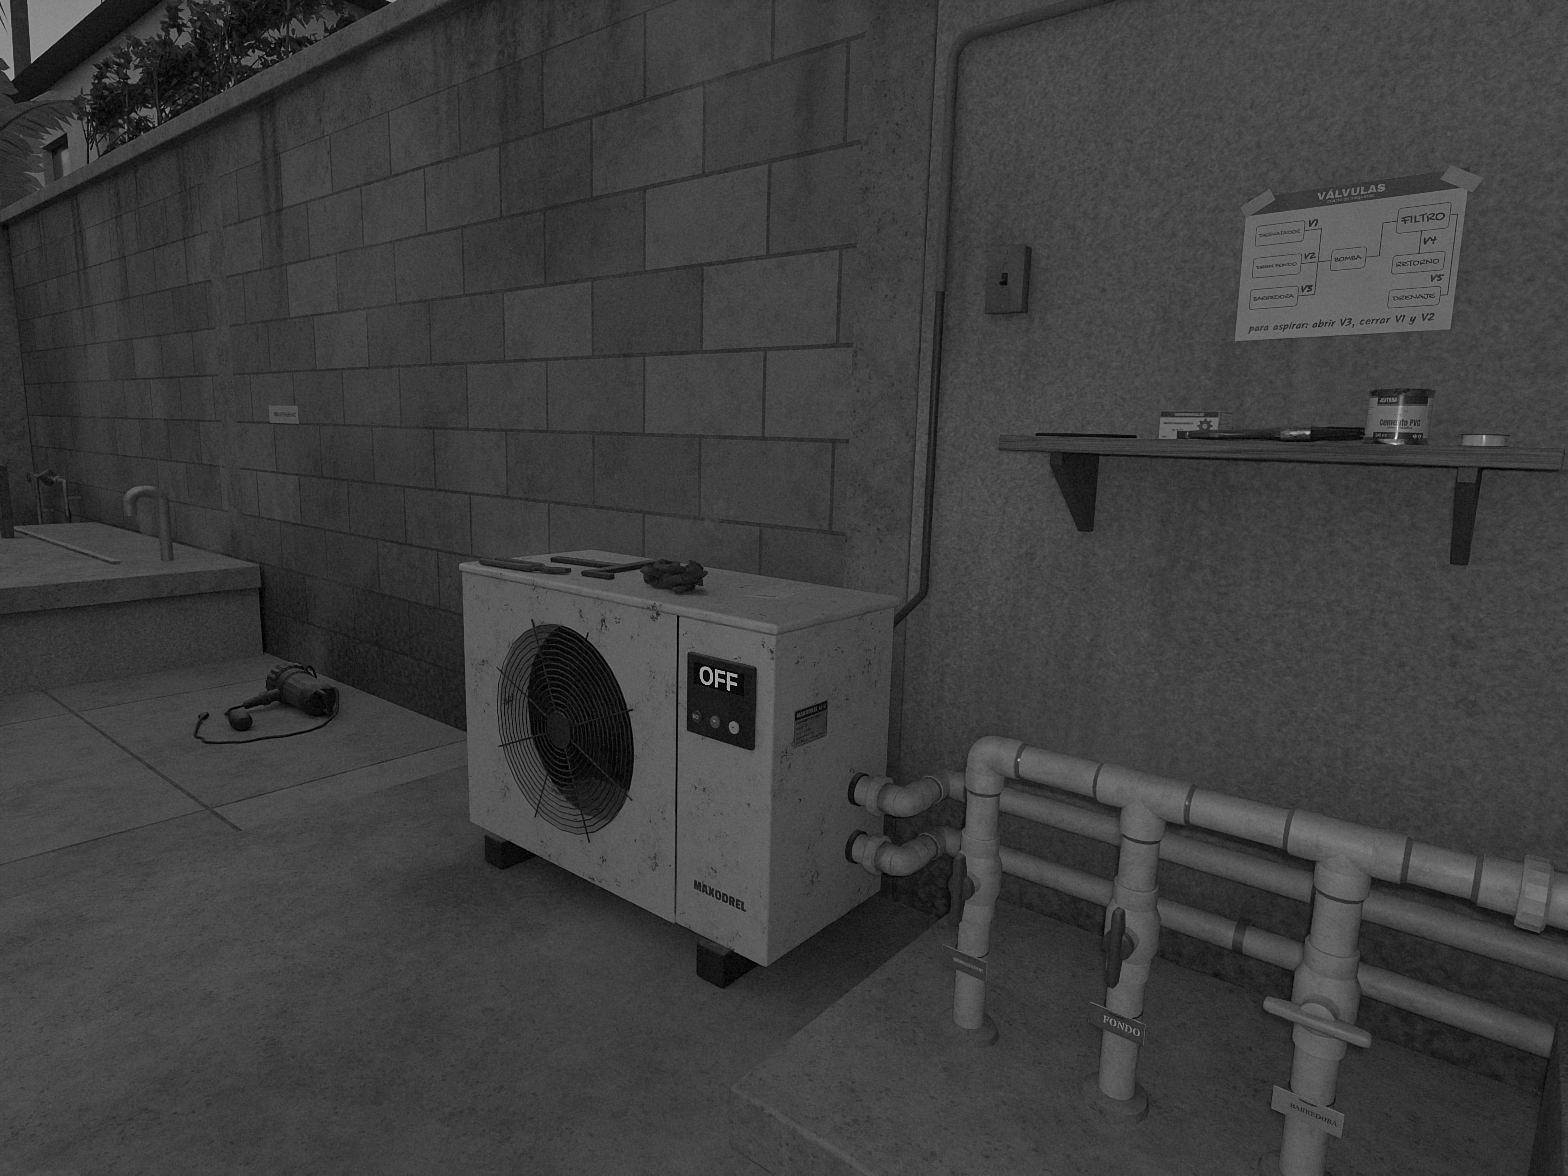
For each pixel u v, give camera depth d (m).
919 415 1.838
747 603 1.697
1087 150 1.573
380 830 2.303
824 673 1.656
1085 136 1.573
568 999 1.642
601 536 2.502
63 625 3.427
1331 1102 1.105
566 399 2.530
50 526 5.046
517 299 2.618
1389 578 1.367
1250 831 1.116
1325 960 1.074
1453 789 1.346
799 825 1.656
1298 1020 1.058
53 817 2.327
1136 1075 1.338
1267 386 1.440
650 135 2.217
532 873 2.102
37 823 2.290
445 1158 1.279
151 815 2.354
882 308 1.864
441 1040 1.524
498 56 2.549
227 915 1.890
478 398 2.794
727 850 1.658
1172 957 1.637
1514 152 1.224
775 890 1.623
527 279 2.579
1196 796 1.158
